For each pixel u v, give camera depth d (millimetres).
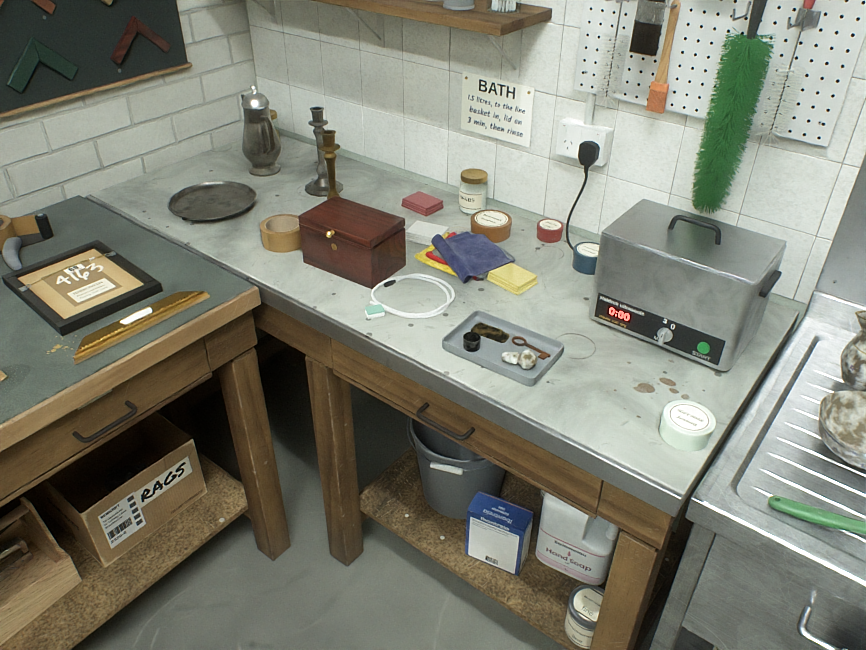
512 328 1383
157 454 2077
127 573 1754
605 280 1344
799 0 1186
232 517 1904
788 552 990
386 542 2064
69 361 1308
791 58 1208
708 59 1322
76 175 1862
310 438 2407
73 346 1345
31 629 1629
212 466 2046
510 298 1489
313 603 1901
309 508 2163
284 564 2000
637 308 1326
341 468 1772
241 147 2157
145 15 1831
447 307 1460
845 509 1045
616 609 1318
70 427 1301
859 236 1316
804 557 977
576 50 1498
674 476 1089
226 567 1990
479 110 1710
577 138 1556
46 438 1269
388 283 1516
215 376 2418
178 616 1866
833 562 961
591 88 1496
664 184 1514
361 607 1893
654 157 1500
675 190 1505
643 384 1265
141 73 1882
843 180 1291
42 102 1706
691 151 1444
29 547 1803
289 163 2059
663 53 1349
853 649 1004
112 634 1822
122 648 1792
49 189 1819
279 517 1948
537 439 1194
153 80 1936
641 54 1323
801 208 1360
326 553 2031
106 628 1836
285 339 1613
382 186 1935
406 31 1752
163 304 1430
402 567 1995
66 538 1837
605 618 1352
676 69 1367
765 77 1238
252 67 2179
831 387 1272
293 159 2083
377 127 1966
